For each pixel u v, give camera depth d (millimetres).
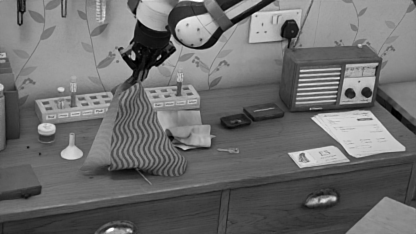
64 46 2208
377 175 2228
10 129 2089
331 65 2308
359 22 2509
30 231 1922
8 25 2129
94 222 1974
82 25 2200
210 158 2101
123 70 2301
